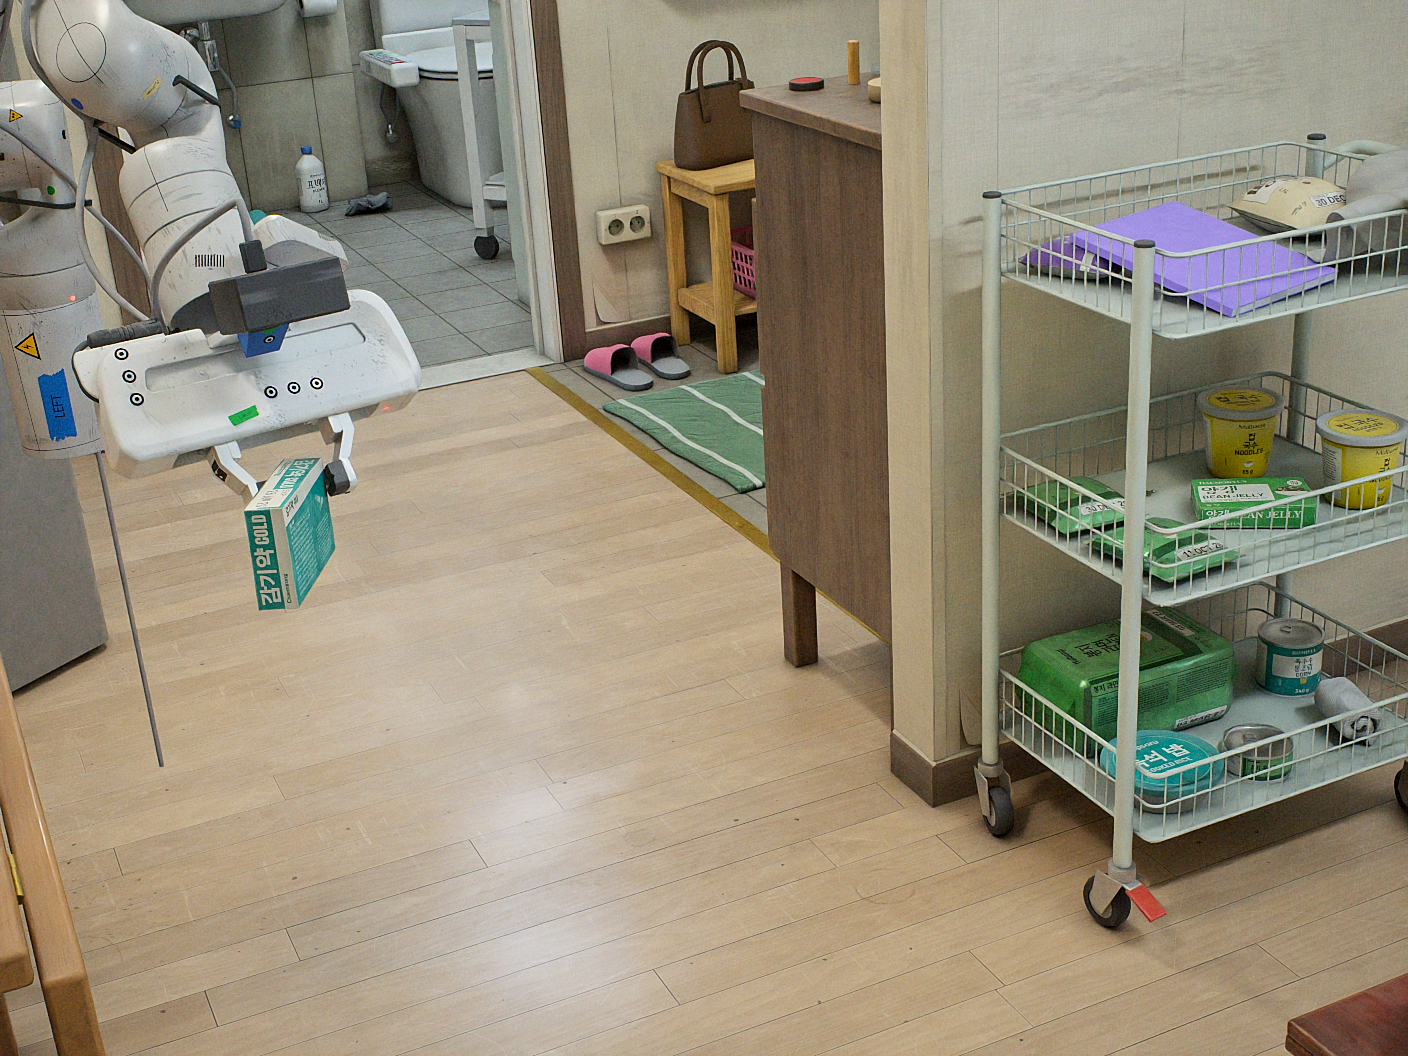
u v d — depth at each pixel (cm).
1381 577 263.3
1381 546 261.2
